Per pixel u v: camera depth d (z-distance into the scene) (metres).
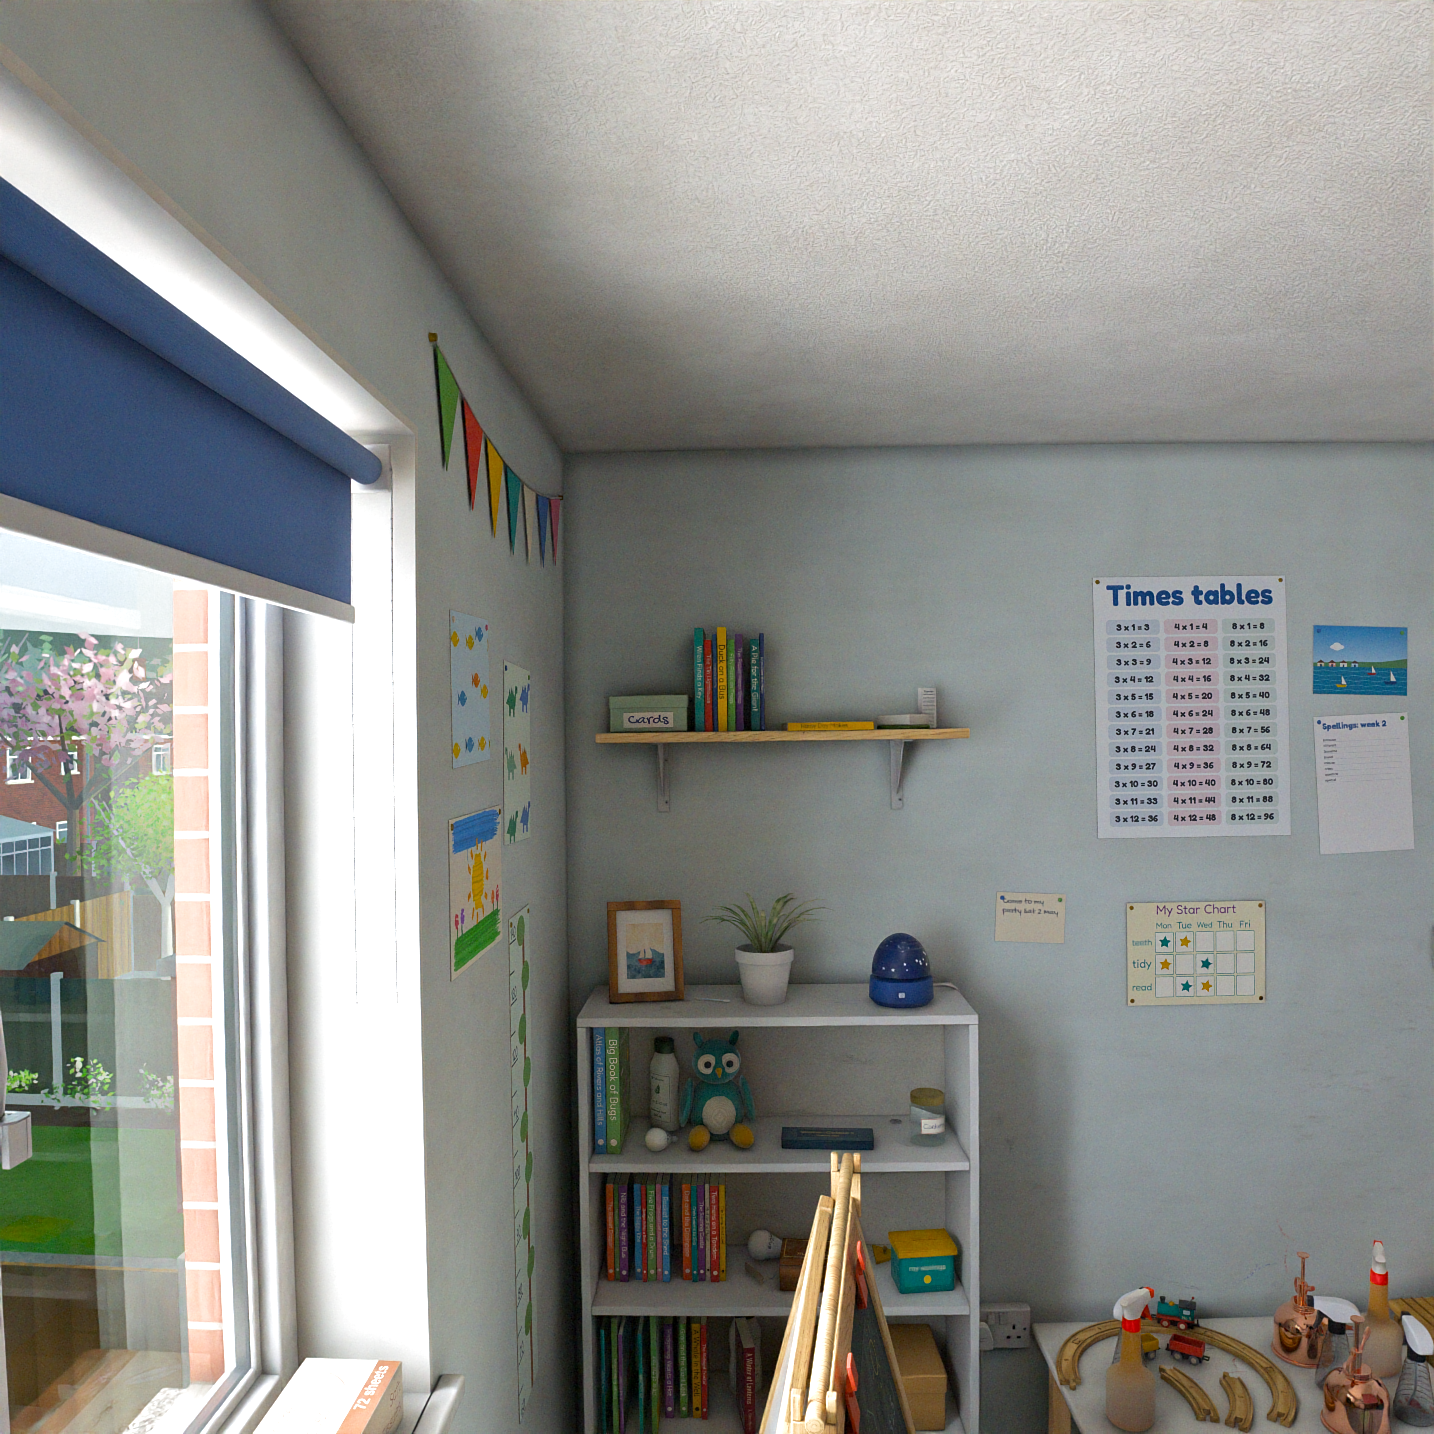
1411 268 1.403
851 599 2.332
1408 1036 2.278
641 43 0.936
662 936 2.202
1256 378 1.873
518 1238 1.766
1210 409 2.062
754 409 2.050
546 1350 1.988
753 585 2.339
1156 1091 2.293
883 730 2.136
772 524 2.340
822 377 1.866
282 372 1.052
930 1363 2.109
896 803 2.318
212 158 0.780
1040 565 2.320
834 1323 1.097
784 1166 2.035
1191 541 2.311
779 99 1.026
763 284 1.468
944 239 1.333
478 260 1.376
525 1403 1.783
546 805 2.107
